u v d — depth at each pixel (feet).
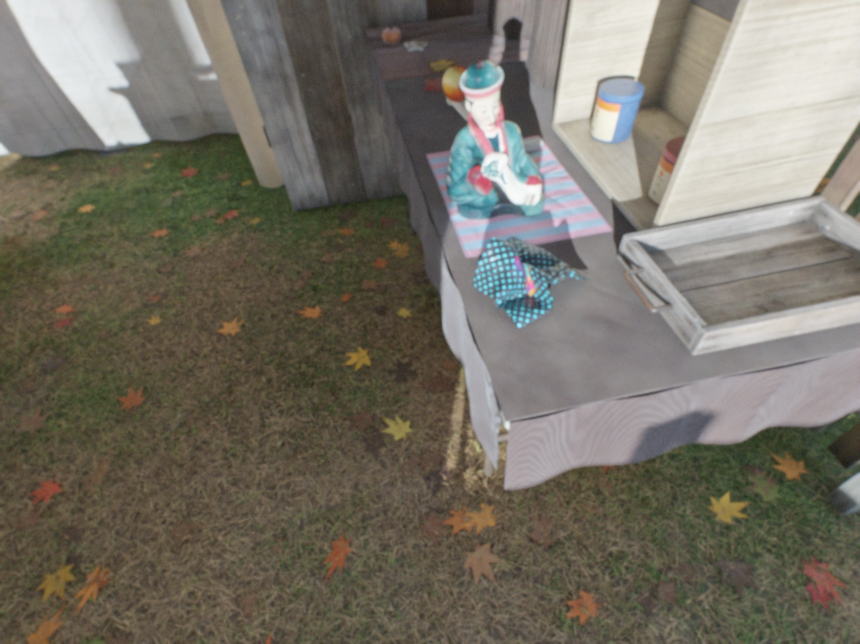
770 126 2.428
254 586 3.809
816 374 2.400
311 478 4.370
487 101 2.574
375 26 5.761
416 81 4.681
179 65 7.959
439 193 3.384
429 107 4.300
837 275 2.582
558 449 2.422
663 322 2.463
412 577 3.771
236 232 6.985
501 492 4.166
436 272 3.426
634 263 2.649
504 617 3.582
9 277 6.442
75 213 7.415
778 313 2.250
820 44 2.171
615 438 2.432
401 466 4.397
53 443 4.782
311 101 6.197
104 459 4.621
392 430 4.646
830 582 3.670
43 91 7.854
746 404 2.437
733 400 2.406
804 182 2.766
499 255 2.514
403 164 4.095
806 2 2.021
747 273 2.629
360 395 4.939
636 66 3.681
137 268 6.506
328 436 4.647
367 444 4.560
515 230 3.048
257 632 3.611
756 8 1.990
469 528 3.991
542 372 2.285
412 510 4.124
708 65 3.383
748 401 2.418
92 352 5.537
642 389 2.197
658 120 3.778
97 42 7.540
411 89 4.566
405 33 5.541
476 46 5.178
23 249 6.869
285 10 5.478
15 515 4.318
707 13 3.324
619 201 3.113
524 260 2.808
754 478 4.187
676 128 3.677
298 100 6.158
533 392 2.210
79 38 7.462
